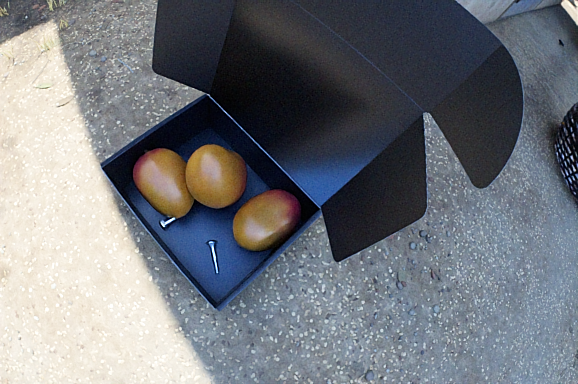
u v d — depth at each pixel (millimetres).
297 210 492
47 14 664
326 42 314
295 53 350
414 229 630
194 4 355
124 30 682
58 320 429
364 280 567
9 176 495
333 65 325
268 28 354
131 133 584
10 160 506
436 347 541
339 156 395
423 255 612
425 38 239
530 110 938
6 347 383
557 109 1022
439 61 242
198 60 443
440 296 584
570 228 764
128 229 516
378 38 271
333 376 489
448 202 677
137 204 534
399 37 256
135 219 525
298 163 458
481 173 222
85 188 524
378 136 338
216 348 473
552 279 669
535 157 837
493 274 631
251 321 501
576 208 811
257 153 527
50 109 565
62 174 523
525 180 779
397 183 305
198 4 356
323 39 314
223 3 360
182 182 474
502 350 562
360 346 518
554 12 1777
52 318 428
